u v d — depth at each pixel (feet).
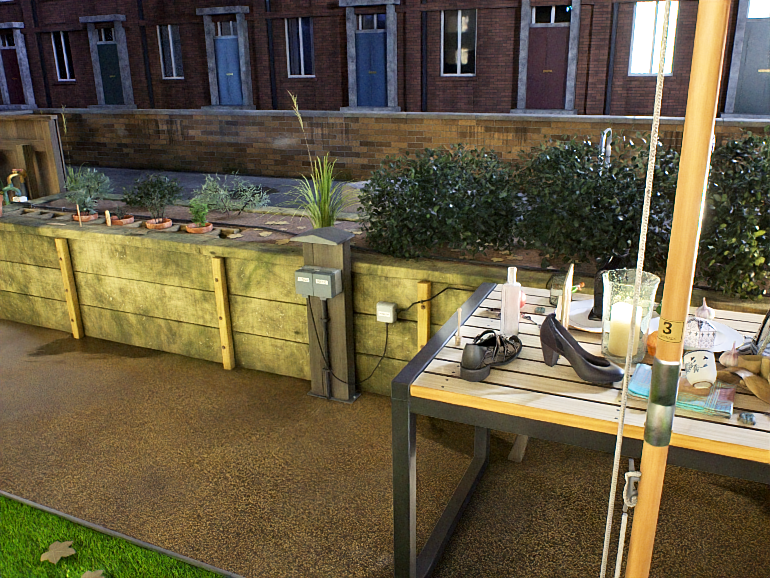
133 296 11.891
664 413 3.318
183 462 8.651
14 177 16.240
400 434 5.540
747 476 4.472
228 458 8.727
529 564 6.792
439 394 5.260
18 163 16.024
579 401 5.035
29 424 9.618
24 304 13.254
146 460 8.704
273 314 10.695
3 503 7.904
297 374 10.898
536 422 5.001
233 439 9.168
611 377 5.212
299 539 7.215
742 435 4.532
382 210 10.485
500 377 5.439
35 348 12.236
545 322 5.501
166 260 11.295
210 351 11.536
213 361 11.588
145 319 11.952
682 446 4.581
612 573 6.644
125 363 11.563
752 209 8.351
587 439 4.873
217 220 12.608
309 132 29.195
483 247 9.816
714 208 7.800
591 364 5.294
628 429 4.705
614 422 4.740
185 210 13.536
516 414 5.035
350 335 9.900
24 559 7.000
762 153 8.610
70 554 6.995
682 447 4.602
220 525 7.452
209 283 11.059
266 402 10.158
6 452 8.917
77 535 7.362
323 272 9.313
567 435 4.930
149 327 11.975
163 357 11.778
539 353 5.870
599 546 7.021
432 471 8.380
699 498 7.747
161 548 7.091
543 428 4.993
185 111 31.440
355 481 8.206
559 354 5.639
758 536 7.099
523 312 6.836
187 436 9.258
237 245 10.688
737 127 22.430
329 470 8.437
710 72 2.779
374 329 9.998
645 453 3.447
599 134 24.326
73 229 11.960
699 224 3.012
